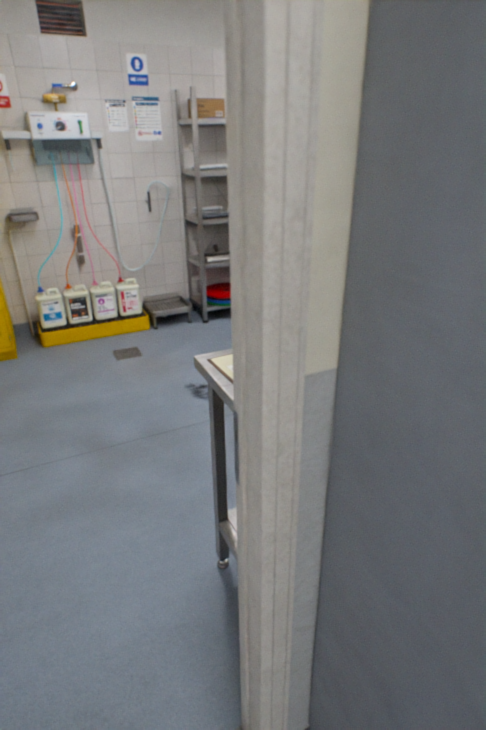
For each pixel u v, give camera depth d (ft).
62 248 12.445
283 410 2.496
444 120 1.647
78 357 11.685
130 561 6.178
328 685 3.526
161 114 12.202
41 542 6.473
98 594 5.748
